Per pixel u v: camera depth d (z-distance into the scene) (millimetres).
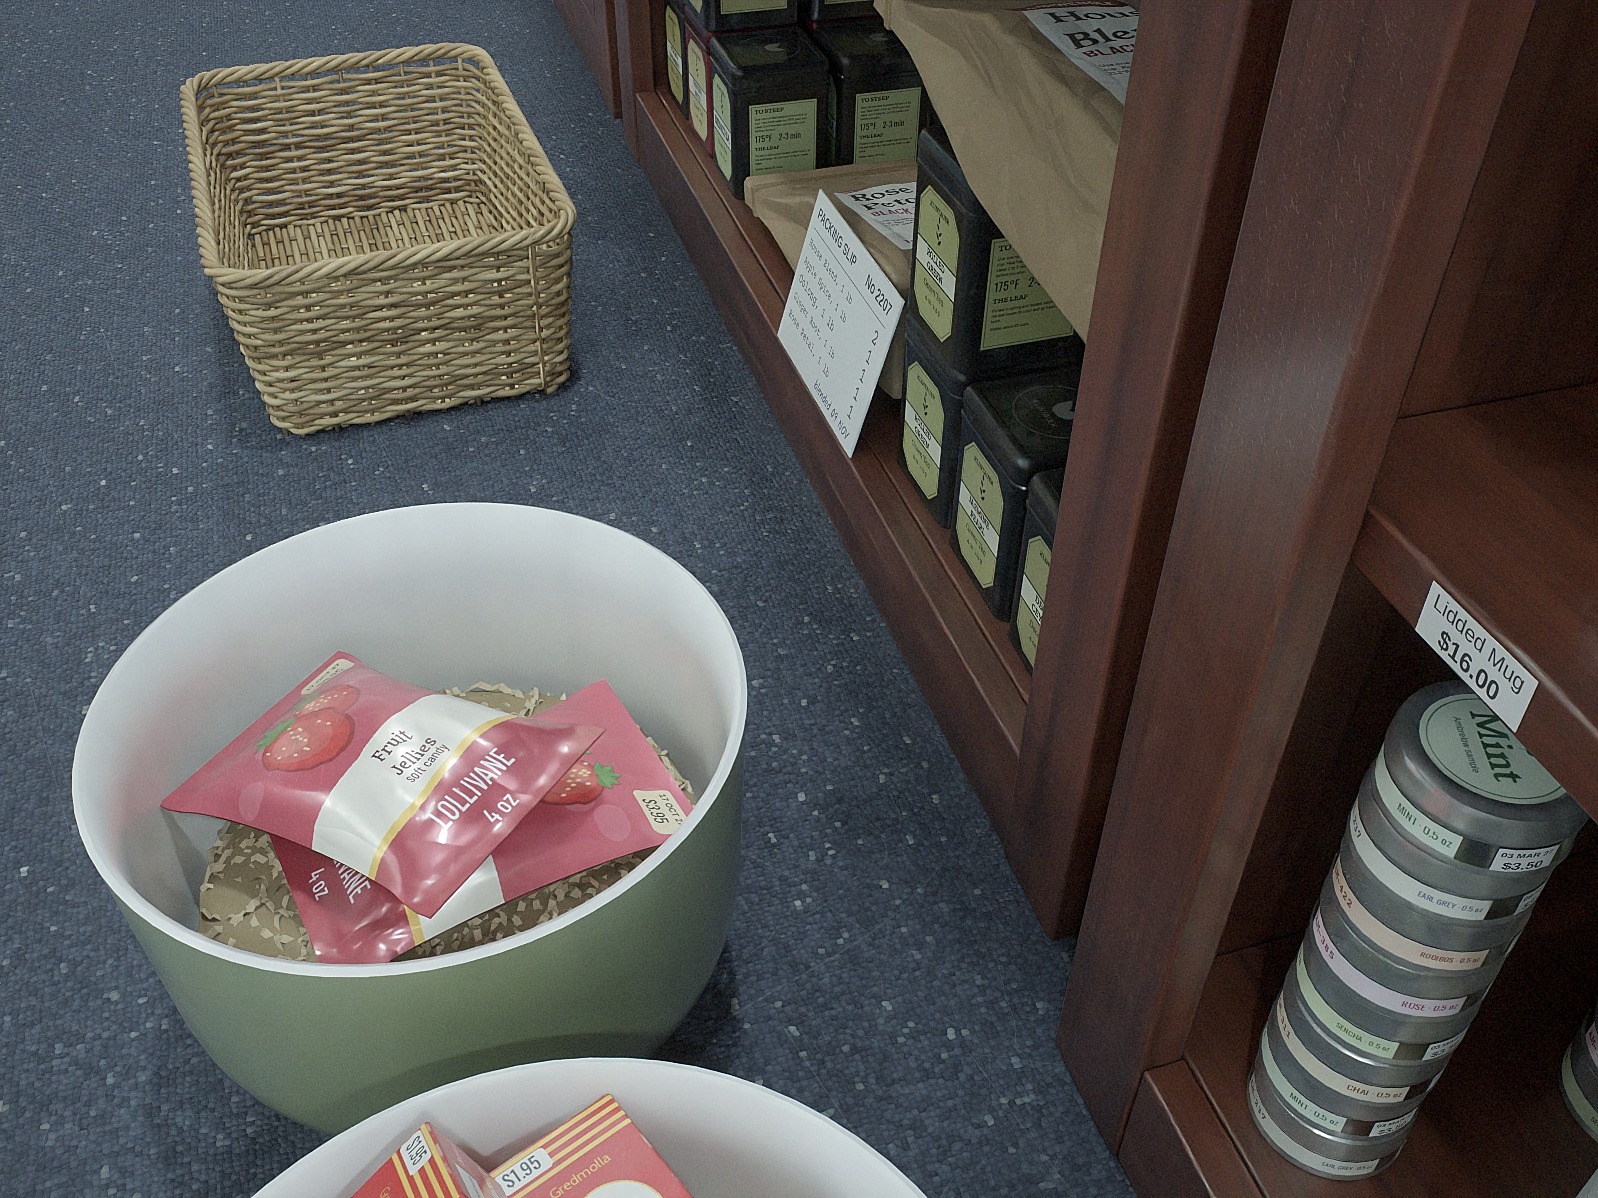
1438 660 490
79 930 649
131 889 446
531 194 1003
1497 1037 546
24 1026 612
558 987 458
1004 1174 570
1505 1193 500
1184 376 457
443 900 473
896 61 1034
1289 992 480
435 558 606
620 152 1279
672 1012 522
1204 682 430
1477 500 376
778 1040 613
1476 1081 532
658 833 546
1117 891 520
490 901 521
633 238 1157
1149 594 520
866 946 650
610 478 913
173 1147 573
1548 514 372
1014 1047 613
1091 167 512
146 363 1006
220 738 579
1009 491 672
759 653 794
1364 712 497
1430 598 356
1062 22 578
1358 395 342
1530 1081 532
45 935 647
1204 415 401
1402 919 418
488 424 956
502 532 600
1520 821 379
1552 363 412
